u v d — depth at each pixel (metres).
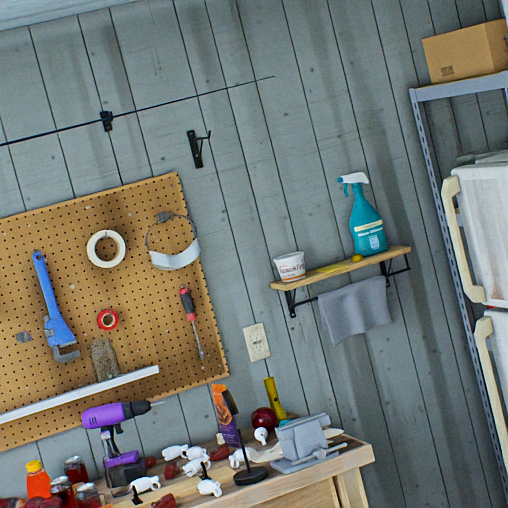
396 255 4.161
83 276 3.929
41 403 3.797
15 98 3.870
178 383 4.040
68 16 3.918
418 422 4.356
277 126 4.157
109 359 3.963
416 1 4.314
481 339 3.569
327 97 4.213
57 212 3.897
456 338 4.397
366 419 4.290
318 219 4.214
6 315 3.853
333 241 4.234
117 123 3.978
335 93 4.223
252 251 4.138
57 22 3.907
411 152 4.322
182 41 4.042
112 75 3.969
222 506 3.485
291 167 4.177
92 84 3.948
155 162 4.022
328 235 4.227
